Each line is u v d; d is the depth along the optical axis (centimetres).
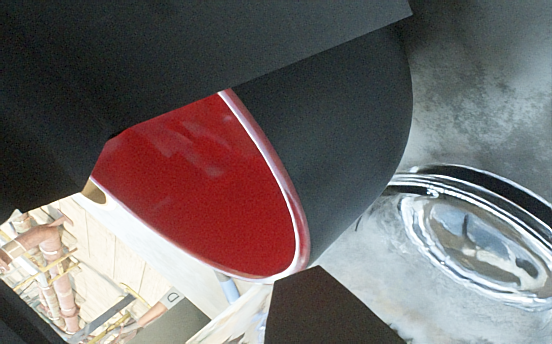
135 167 24.0
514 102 18.5
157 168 24.2
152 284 522.4
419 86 20.6
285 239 20.6
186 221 23.1
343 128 14.4
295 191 13.8
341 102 14.3
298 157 13.6
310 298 12.7
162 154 24.4
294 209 14.2
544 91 17.6
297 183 13.8
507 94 18.5
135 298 623.9
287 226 21.4
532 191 20.6
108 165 23.8
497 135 19.9
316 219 14.8
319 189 14.4
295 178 13.7
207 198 23.7
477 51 18.1
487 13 17.1
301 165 13.7
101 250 560.2
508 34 17.1
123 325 806.5
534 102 18.1
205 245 22.2
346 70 14.3
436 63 19.4
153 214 23.4
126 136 24.1
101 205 46.0
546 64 17.0
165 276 62.5
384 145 15.9
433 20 18.4
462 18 17.7
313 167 14.0
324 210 14.9
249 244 21.5
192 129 24.9
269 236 21.4
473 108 19.7
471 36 17.9
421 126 21.9
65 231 594.5
